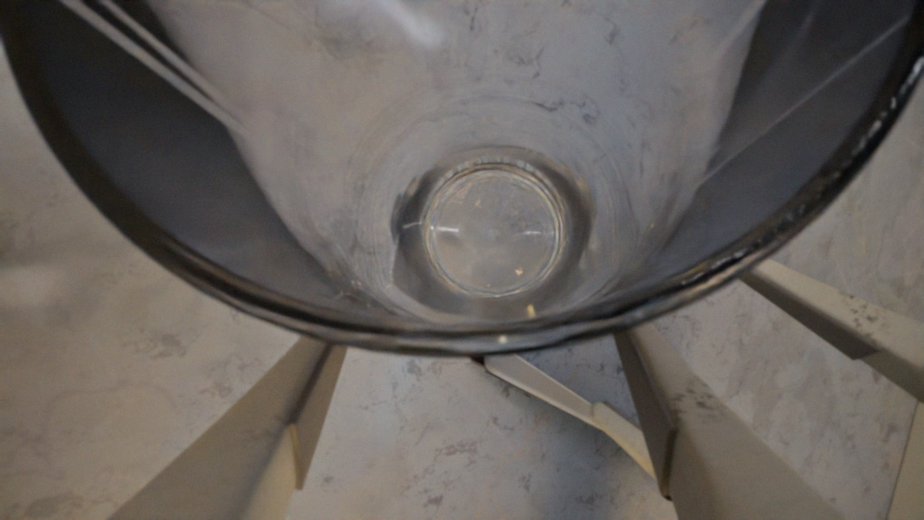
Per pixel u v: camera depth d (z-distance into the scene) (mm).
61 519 259
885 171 561
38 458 252
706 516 81
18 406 246
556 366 389
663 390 103
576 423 404
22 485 250
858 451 605
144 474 273
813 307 166
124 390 265
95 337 257
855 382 584
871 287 576
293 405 99
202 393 281
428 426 346
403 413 337
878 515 645
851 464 601
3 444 245
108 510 268
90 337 256
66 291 249
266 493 85
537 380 353
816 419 557
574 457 408
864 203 550
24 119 235
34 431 250
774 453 87
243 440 89
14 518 250
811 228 513
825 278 534
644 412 108
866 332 163
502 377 341
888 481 646
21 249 240
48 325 248
